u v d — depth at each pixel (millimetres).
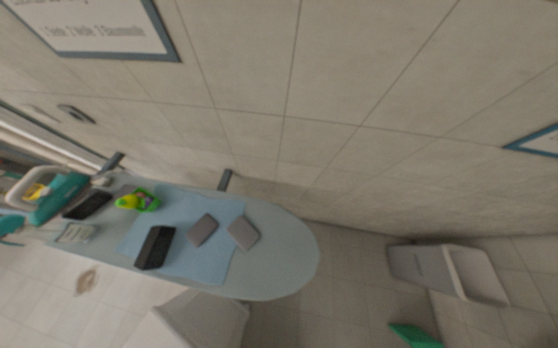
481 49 163
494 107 216
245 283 405
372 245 1241
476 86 198
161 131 477
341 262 1180
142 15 199
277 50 214
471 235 842
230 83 277
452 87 207
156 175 986
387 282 1103
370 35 178
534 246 632
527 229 600
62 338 953
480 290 758
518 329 629
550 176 309
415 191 507
